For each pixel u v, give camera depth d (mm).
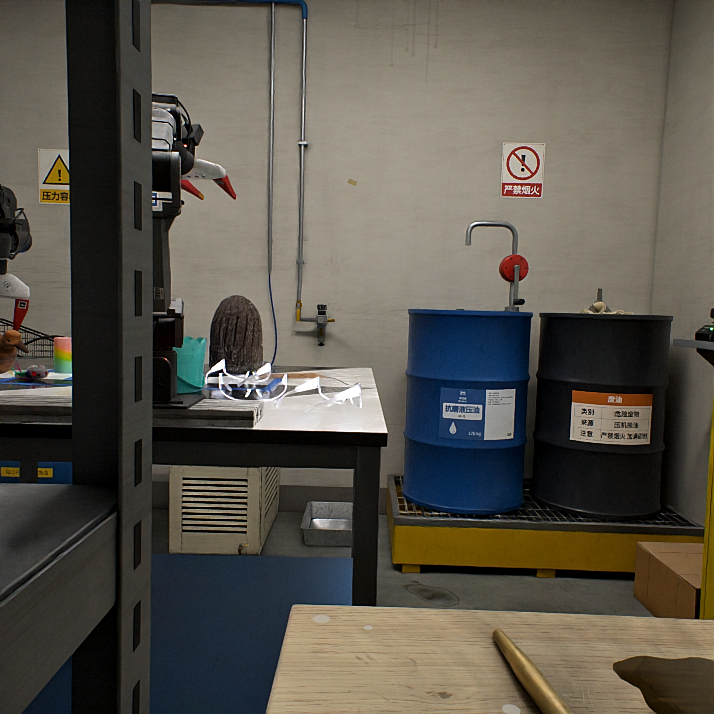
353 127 3315
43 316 3409
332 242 3363
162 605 1875
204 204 3354
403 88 3297
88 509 269
